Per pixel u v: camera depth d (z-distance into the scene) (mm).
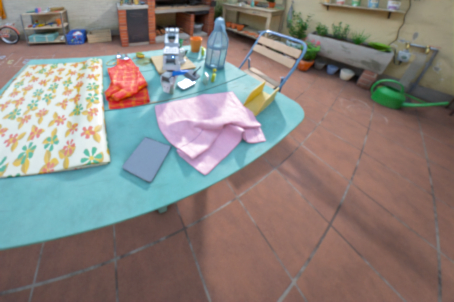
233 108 360
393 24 638
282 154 437
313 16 1534
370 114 450
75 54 2057
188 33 2966
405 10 548
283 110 307
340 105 637
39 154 167
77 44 2483
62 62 671
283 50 760
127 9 2387
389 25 670
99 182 137
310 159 352
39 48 2133
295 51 681
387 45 672
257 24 2565
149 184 142
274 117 289
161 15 3401
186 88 500
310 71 1247
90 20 2899
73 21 2780
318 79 1060
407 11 529
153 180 151
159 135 281
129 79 556
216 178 147
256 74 901
